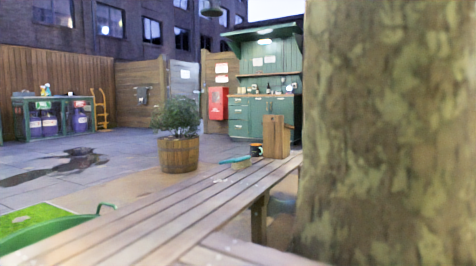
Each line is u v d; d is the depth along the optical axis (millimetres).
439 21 660
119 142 5143
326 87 828
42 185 2694
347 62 765
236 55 5271
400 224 728
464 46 675
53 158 3874
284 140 1823
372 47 716
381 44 705
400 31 685
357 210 778
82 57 6756
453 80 682
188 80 7359
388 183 733
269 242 1579
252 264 701
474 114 725
